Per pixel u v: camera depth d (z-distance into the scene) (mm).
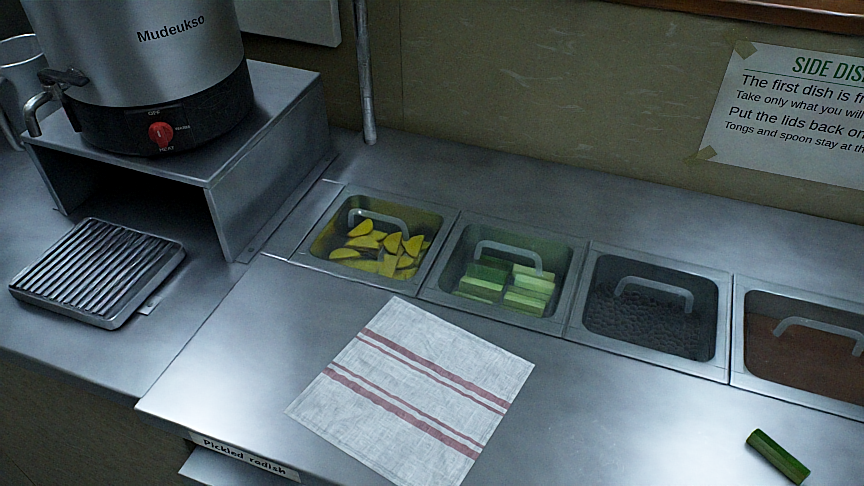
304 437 645
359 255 901
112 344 757
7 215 933
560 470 618
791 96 806
